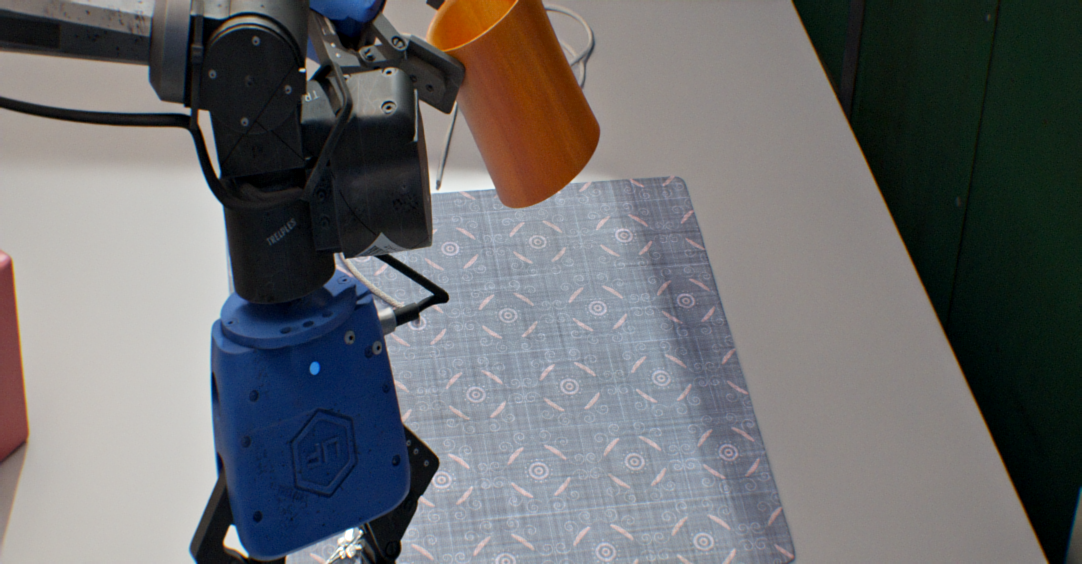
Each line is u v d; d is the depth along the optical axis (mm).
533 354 1572
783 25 1882
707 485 1490
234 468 1134
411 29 1845
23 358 1541
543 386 1549
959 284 2599
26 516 1436
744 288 1638
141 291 1597
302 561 1421
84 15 1050
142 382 1531
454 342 1576
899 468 1514
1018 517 1487
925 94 2651
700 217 1693
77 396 1517
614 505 1473
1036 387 2411
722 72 1828
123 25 1053
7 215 1648
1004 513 1489
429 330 1583
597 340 1586
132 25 1054
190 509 1450
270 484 1140
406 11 1863
